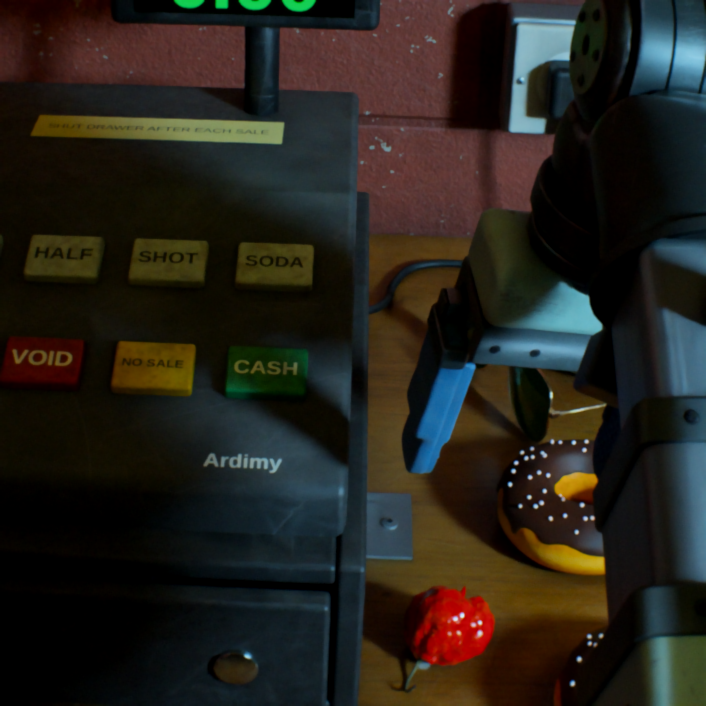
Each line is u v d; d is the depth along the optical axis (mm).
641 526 463
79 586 721
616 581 495
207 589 723
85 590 719
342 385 771
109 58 1159
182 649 731
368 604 849
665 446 463
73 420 751
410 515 914
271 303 809
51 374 763
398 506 921
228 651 729
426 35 1145
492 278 630
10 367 766
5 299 806
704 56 558
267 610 716
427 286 1154
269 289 814
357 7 911
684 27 557
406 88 1166
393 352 1074
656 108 541
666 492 455
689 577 440
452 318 668
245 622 721
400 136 1186
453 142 1187
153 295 811
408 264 1182
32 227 844
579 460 909
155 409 757
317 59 1156
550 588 863
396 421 1003
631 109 546
